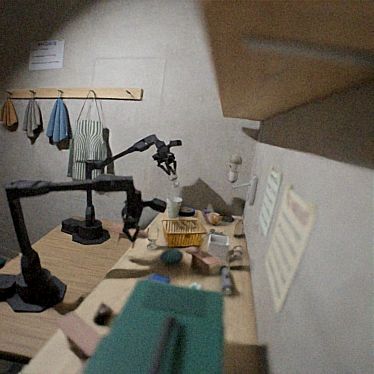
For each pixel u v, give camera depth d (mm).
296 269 382
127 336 317
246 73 306
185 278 723
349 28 135
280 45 181
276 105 549
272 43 180
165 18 1160
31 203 1657
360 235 223
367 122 237
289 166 560
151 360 280
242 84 380
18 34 1329
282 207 554
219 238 910
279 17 140
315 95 361
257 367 413
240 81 360
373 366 161
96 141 1369
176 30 1170
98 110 1372
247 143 1271
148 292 427
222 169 1333
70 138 1454
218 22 162
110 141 1410
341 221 271
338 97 317
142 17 1178
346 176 276
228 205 1381
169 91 1271
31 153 1543
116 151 1419
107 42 1251
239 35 182
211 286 693
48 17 1265
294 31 156
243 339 489
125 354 284
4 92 1461
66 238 1151
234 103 630
